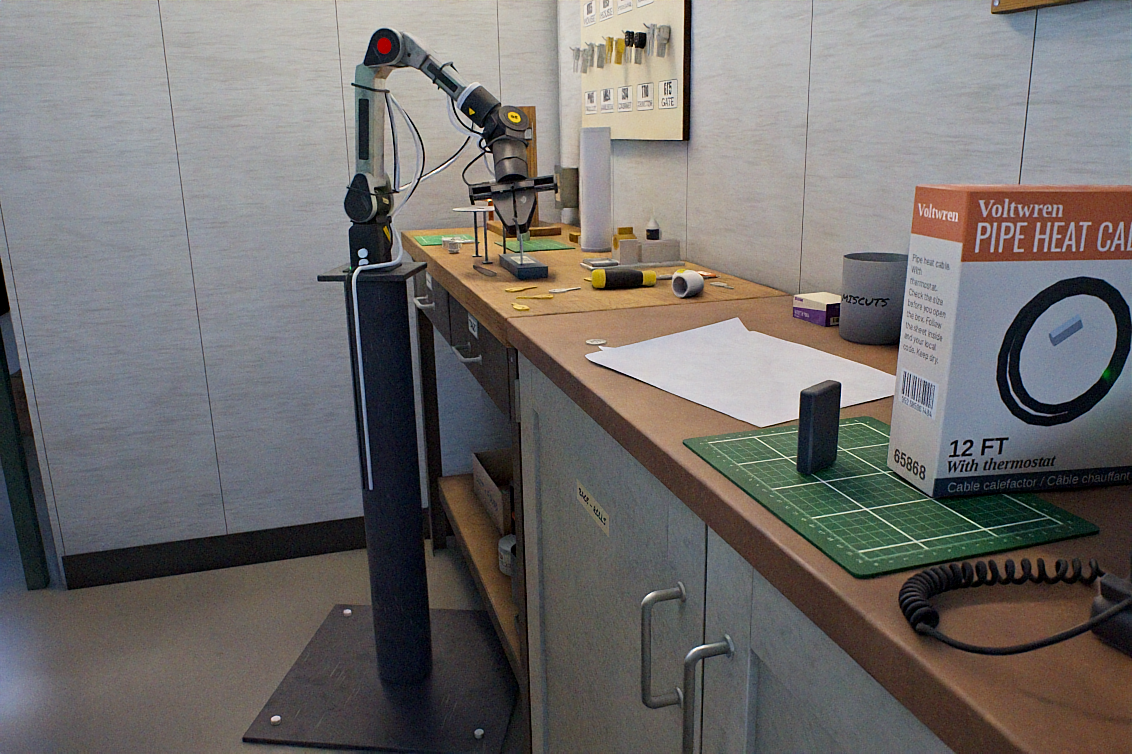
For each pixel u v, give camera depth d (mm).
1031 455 586
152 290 2211
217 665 1988
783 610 562
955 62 968
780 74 1313
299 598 2273
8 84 2011
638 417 775
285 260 2285
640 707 877
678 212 1713
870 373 888
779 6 1297
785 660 565
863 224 1157
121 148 2112
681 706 744
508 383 1324
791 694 578
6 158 2047
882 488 606
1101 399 584
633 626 873
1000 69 907
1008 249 545
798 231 1309
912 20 1027
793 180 1309
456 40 2270
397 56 1541
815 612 501
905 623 446
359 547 2537
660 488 747
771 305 1245
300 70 2182
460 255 1821
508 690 1860
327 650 2018
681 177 1684
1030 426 580
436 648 2018
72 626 2158
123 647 2065
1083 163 822
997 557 511
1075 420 585
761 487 613
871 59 1107
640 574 839
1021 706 379
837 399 637
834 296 1140
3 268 2103
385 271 1652
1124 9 765
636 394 842
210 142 2165
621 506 873
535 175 2108
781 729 596
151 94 2101
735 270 1512
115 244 2161
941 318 563
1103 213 549
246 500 2412
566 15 2253
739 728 641
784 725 591
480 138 1570
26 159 2060
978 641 428
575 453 983
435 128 2310
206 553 2414
